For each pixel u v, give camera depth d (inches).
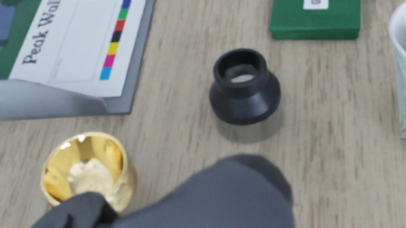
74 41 24.01
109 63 22.78
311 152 18.76
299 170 18.42
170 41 23.26
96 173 18.65
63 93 20.68
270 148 19.15
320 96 20.12
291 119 19.74
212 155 19.41
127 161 17.42
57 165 18.24
